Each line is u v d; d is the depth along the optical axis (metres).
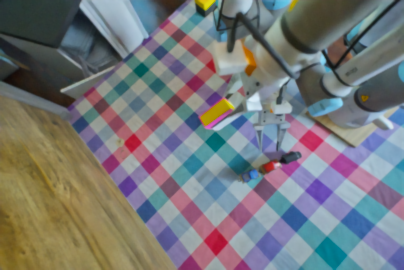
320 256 0.465
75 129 0.666
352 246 0.462
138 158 0.601
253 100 0.265
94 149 0.634
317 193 0.499
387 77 0.377
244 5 0.403
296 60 0.182
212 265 0.492
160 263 0.465
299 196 0.503
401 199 0.473
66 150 0.524
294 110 0.566
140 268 0.400
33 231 0.295
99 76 0.881
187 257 0.506
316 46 0.165
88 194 0.450
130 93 0.671
